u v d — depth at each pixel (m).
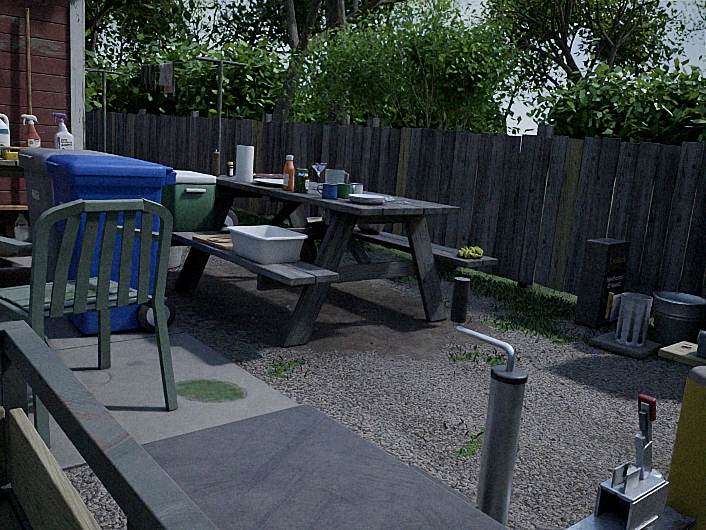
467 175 5.534
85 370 2.796
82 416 0.754
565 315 4.442
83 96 4.981
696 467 1.403
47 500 0.896
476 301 4.631
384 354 3.336
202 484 0.777
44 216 1.984
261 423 0.951
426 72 9.259
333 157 6.963
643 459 1.228
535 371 3.259
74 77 4.914
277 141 7.791
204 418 2.425
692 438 1.404
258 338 3.438
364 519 0.731
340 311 4.094
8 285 4.064
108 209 2.117
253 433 0.918
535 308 4.490
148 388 2.659
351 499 0.770
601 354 3.616
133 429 2.295
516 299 4.811
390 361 3.239
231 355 3.147
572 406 2.837
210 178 4.037
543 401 2.878
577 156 4.719
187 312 3.806
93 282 2.621
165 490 0.615
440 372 3.138
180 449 0.857
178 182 3.909
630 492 1.198
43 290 2.066
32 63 4.729
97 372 2.784
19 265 4.591
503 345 1.046
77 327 3.358
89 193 3.042
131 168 3.114
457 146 5.600
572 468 2.280
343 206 3.257
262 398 2.648
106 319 2.772
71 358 2.922
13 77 4.669
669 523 1.389
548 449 2.408
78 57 4.904
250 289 4.478
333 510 0.744
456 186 5.639
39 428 2.089
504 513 1.071
